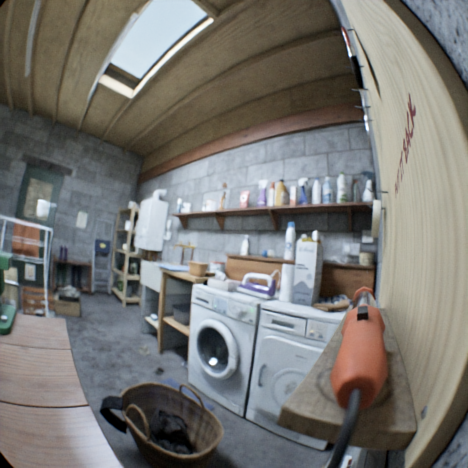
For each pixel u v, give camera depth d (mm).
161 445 535
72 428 83
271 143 2015
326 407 89
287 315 1065
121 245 3779
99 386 937
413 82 87
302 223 1682
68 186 2763
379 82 238
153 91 2135
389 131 266
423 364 74
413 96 98
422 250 129
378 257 1088
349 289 1217
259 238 1928
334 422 73
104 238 3456
